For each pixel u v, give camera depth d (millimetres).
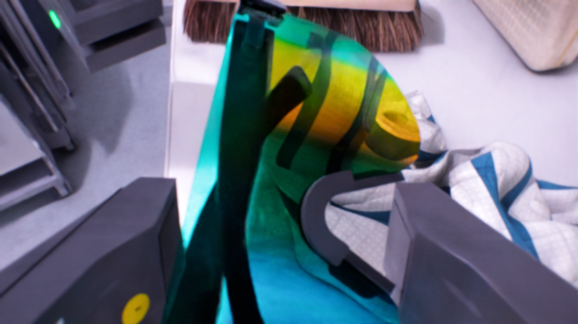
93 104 1724
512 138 388
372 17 439
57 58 1896
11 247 1358
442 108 411
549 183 331
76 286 73
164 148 1584
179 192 360
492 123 399
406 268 95
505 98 418
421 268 90
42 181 1364
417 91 382
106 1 126
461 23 488
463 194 273
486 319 77
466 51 460
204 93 429
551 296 73
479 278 78
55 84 1347
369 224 287
